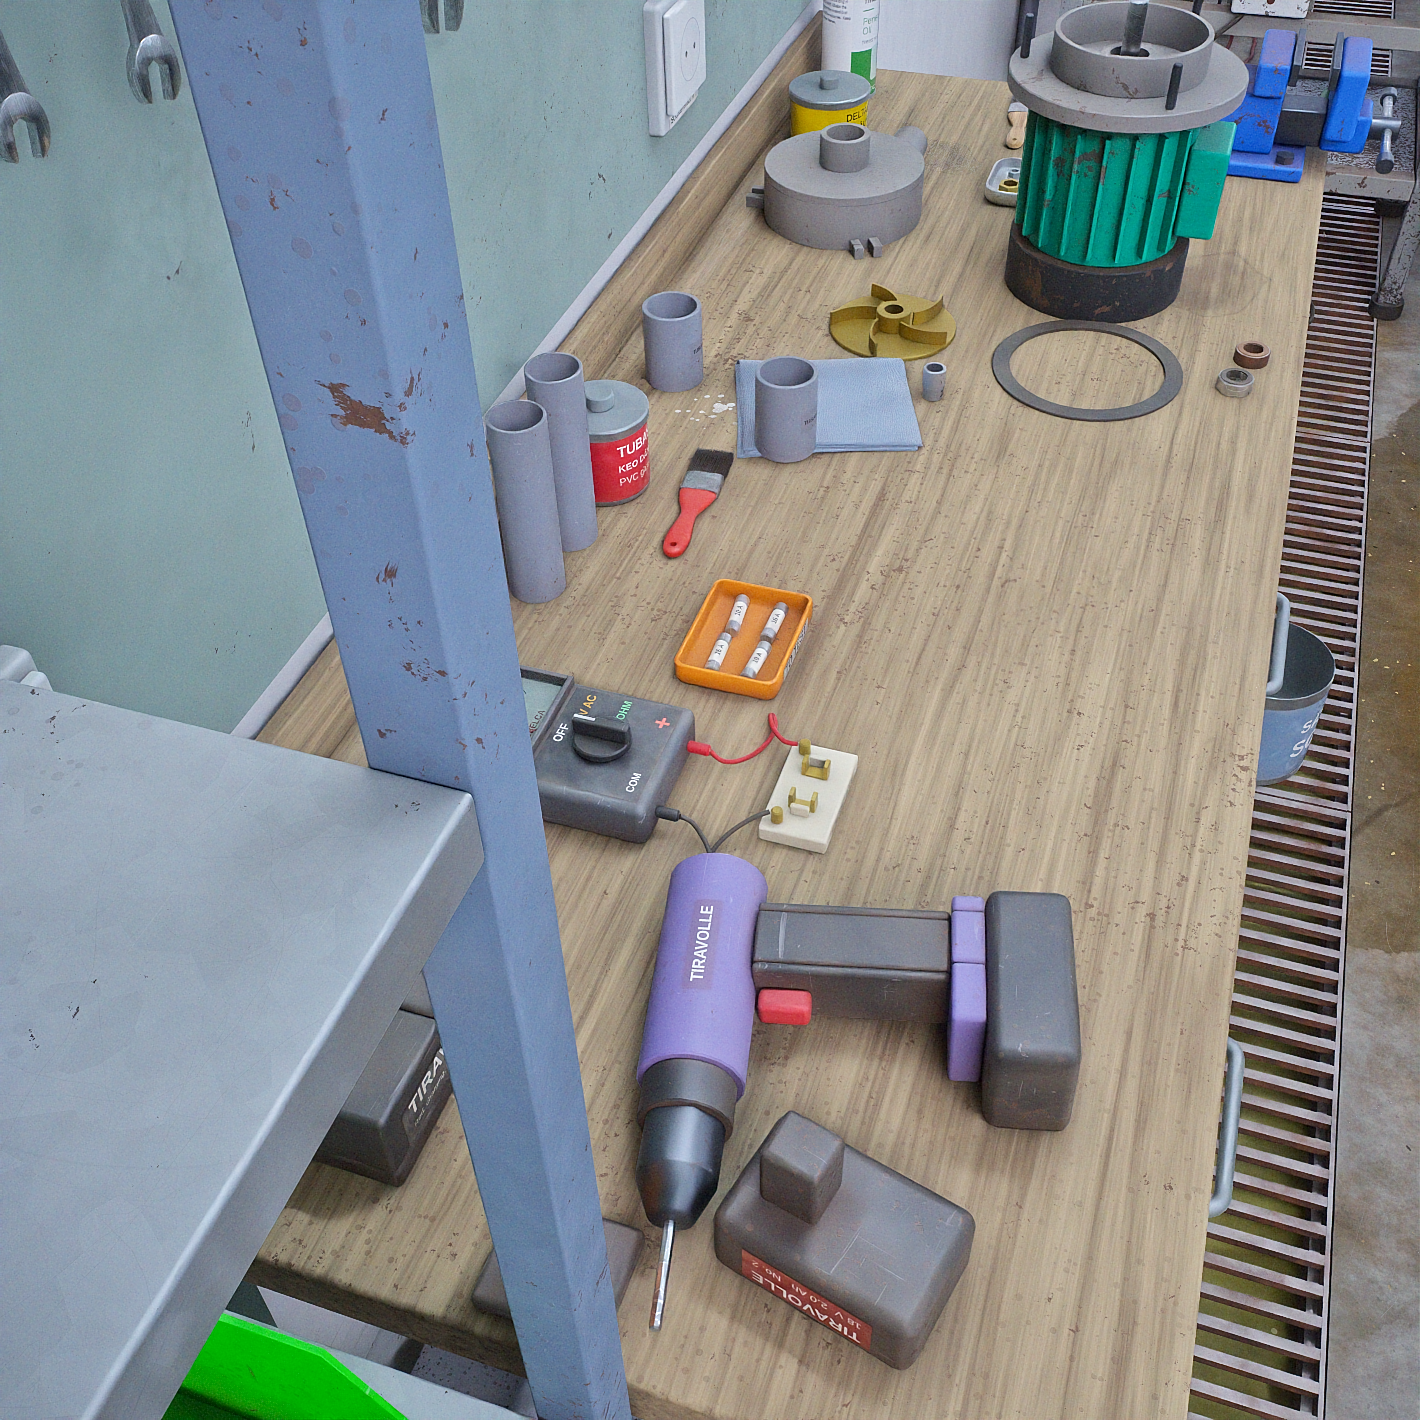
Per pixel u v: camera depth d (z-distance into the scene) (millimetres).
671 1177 732
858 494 1206
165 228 734
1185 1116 802
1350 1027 1842
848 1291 691
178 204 739
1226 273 1446
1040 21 3382
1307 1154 1848
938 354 1355
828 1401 700
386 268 265
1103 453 1239
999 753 996
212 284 777
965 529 1170
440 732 345
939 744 1004
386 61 252
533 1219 508
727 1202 723
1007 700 1032
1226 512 1178
